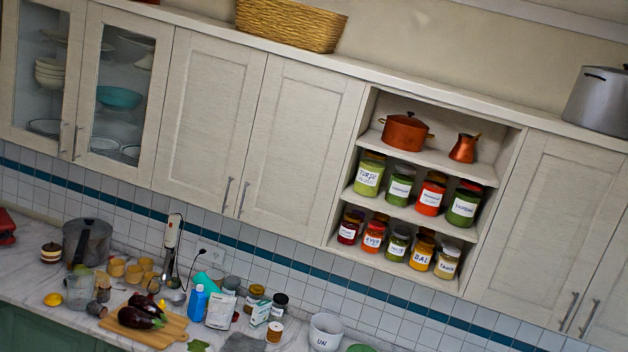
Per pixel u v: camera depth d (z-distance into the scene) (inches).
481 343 93.49
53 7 83.40
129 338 83.74
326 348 92.93
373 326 98.02
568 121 72.14
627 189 69.14
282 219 82.91
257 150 80.87
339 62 73.42
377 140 80.56
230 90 79.46
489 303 77.93
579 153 69.45
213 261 102.52
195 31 78.37
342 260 96.09
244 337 90.34
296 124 78.24
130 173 87.73
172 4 91.87
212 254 102.41
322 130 77.48
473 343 93.87
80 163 89.69
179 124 83.41
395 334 97.30
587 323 73.33
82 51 84.02
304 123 77.89
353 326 99.09
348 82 74.61
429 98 72.38
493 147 83.81
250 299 96.82
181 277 104.39
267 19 76.41
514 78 81.13
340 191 79.21
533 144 70.57
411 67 84.52
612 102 67.56
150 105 83.47
